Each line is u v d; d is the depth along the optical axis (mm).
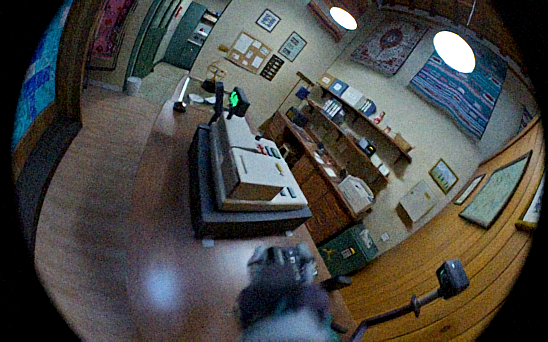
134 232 258
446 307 121
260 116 3035
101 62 1010
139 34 1137
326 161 2194
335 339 259
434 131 1271
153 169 419
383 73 1808
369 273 1060
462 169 946
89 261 364
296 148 2945
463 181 917
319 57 2495
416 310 164
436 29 1029
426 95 1327
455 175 1001
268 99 2821
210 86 1143
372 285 740
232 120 520
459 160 988
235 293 308
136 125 1430
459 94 934
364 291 721
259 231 480
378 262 1228
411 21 1336
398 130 1651
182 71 3537
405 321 209
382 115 1722
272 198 424
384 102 1835
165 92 2317
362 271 1285
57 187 365
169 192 409
